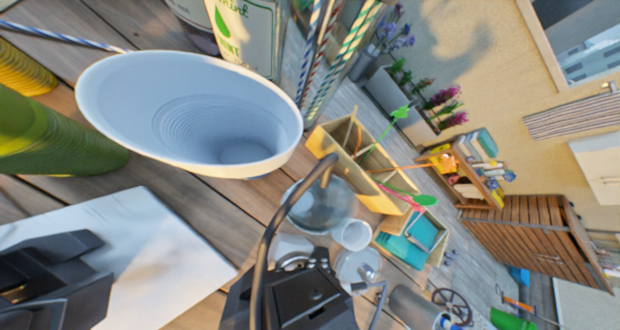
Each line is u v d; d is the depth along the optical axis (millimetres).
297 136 102
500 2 886
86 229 130
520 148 1360
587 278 1404
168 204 166
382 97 1520
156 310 139
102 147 129
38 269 106
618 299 1738
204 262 162
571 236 1700
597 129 1029
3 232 113
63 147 104
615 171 964
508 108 1208
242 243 190
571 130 1055
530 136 1258
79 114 151
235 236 188
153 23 203
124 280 134
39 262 107
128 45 184
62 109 147
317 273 75
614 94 857
